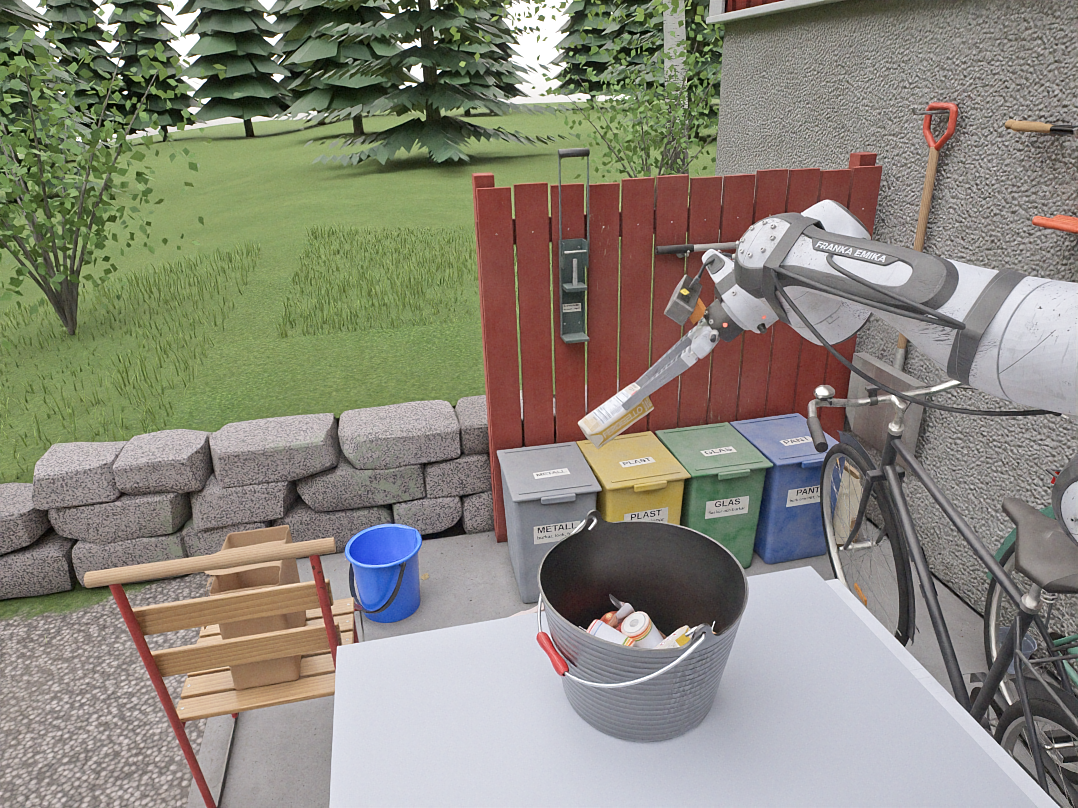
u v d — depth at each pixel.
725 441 2.856
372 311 4.505
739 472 2.637
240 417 3.157
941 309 0.656
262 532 1.973
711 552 1.254
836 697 1.220
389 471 2.961
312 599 1.642
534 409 2.842
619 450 2.813
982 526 2.555
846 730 1.158
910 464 1.901
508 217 2.534
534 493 2.536
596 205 2.584
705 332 0.971
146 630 1.583
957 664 1.858
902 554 2.079
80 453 2.819
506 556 3.011
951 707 1.197
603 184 2.560
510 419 2.837
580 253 2.635
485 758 1.130
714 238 2.726
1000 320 0.624
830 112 3.136
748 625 1.386
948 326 0.644
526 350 2.740
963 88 2.422
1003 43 2.256
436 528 3.118
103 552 2.833
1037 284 0.625
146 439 2.919
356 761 1.132
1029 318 0.605
